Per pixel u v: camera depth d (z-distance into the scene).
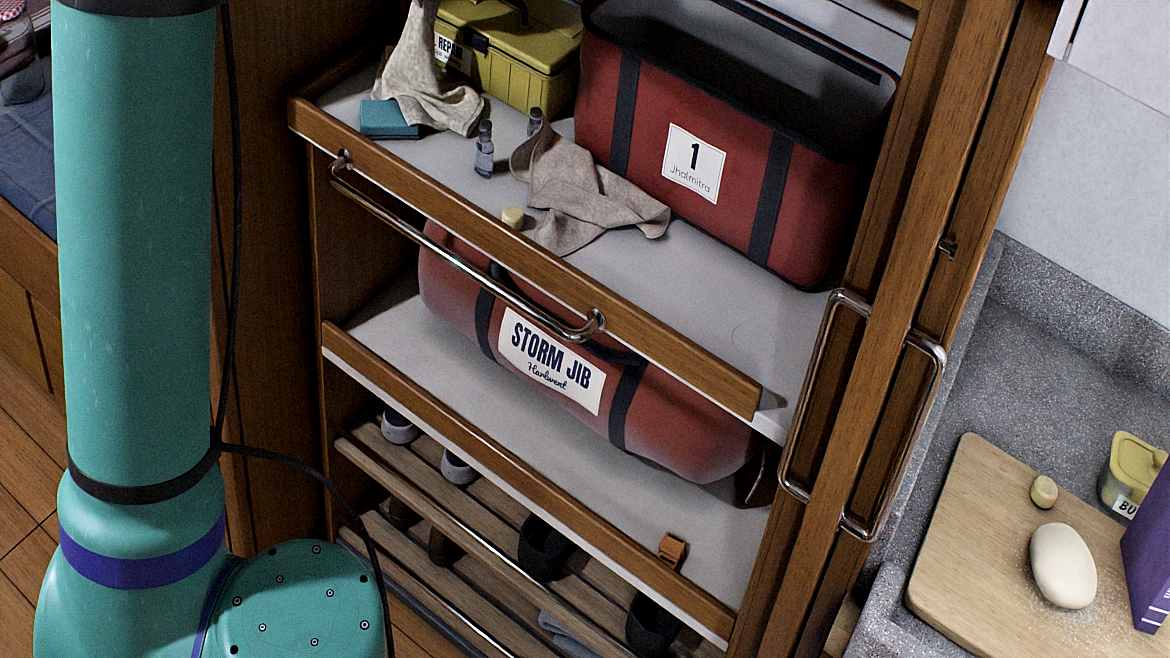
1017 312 1.498
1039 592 1.133
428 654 2.063
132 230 0.757
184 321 0.815
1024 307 1.488
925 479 1.248
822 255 1.444
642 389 1.646
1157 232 1.329
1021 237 1.449
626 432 1.672
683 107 1.448
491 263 1.755
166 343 0.806
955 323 0.940
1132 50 0.664
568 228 1.496
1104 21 0.667
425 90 1.626
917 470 1.126
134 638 0.875
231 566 0.943
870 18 1.581
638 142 1.527
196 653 0.886
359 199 1.491
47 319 2.074
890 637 1.050
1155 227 1.328
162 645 0.886
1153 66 0.660
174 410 0.834
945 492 1.215
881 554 1.117
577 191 1.526
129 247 0.761
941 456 1.278
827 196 1.385
